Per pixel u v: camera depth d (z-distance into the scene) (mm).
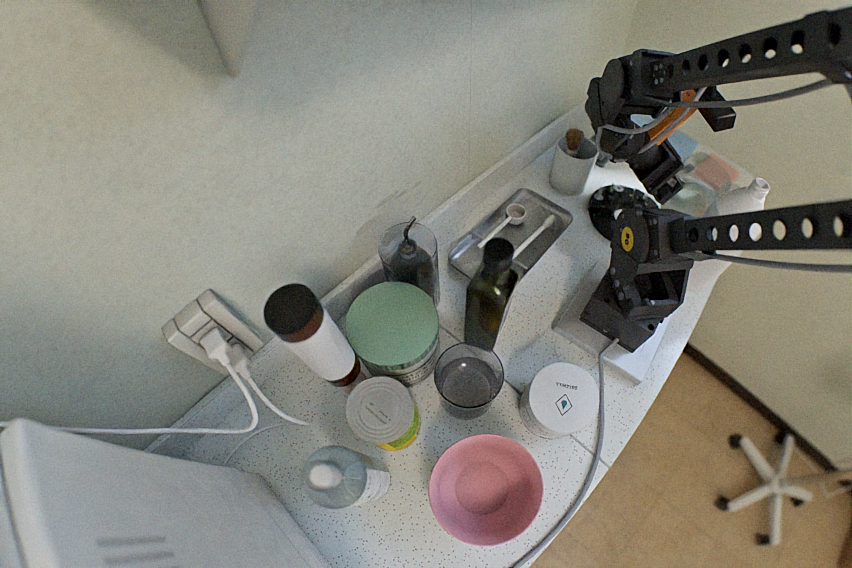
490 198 669
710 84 266
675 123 383
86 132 180
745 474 962
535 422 396
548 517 380
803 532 787
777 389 955
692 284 512
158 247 276
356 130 370
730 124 345
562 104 694
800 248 177
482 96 489
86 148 186
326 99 318
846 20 105
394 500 406
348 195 425
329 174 382
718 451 1029
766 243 209
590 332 493
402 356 399
